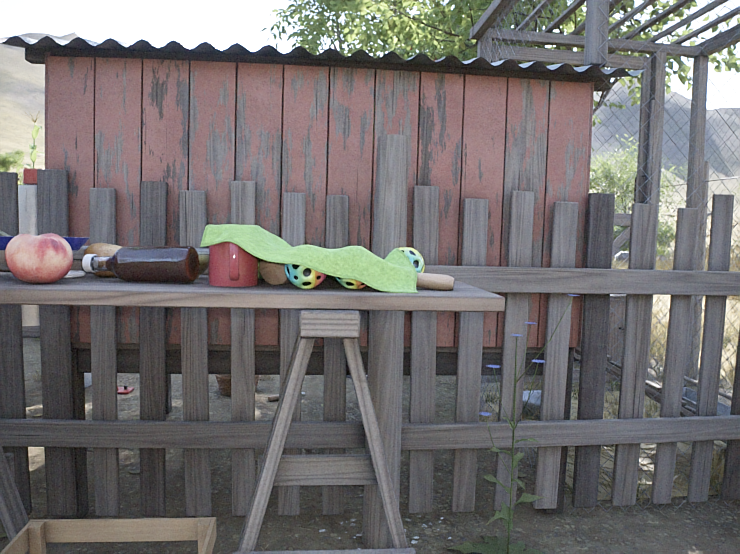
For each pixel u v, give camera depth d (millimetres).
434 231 1532
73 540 1185
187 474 1524
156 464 1514
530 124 1564
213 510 1654
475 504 1741
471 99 1542
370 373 1459
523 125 1562
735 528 1598
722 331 1641
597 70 1504
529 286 1542
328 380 1539
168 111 1469
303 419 2499
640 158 3020
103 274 998
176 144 1478
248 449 1534
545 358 1597
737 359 1663
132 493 1737
